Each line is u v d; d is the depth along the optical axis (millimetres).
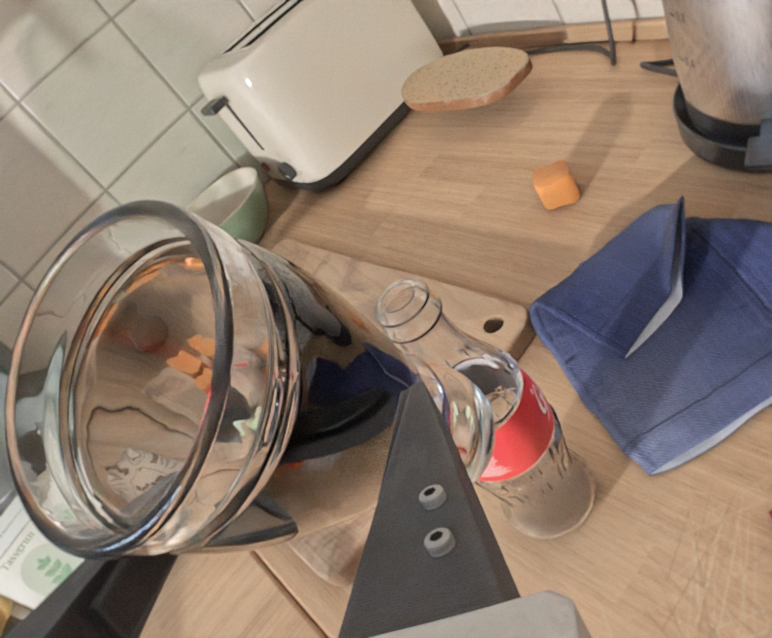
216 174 798
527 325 401
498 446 248
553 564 303
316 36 636
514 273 461
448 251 522
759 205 373
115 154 712
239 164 814
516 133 587
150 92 717
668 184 432
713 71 364
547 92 607
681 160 440
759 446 281
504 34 707
